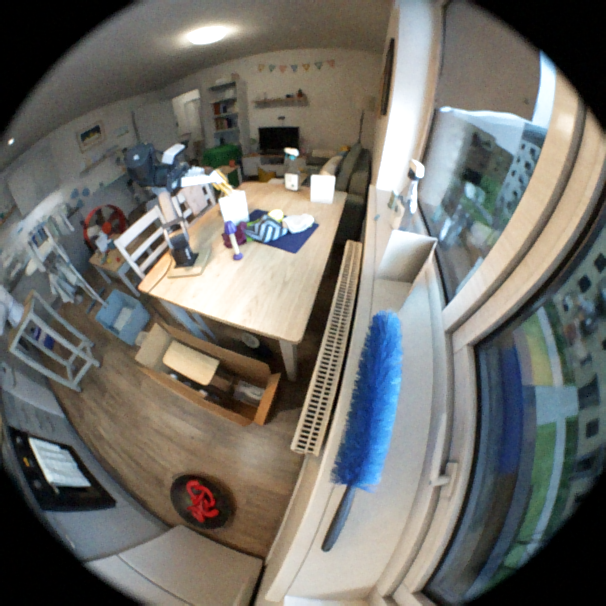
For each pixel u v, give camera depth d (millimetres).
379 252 604
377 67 1317
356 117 2112
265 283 688
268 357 1246
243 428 1008
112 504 314
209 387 1115
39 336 858
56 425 463
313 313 1499
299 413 1079
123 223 1984
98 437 743
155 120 2085
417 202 753
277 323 597
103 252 1374
